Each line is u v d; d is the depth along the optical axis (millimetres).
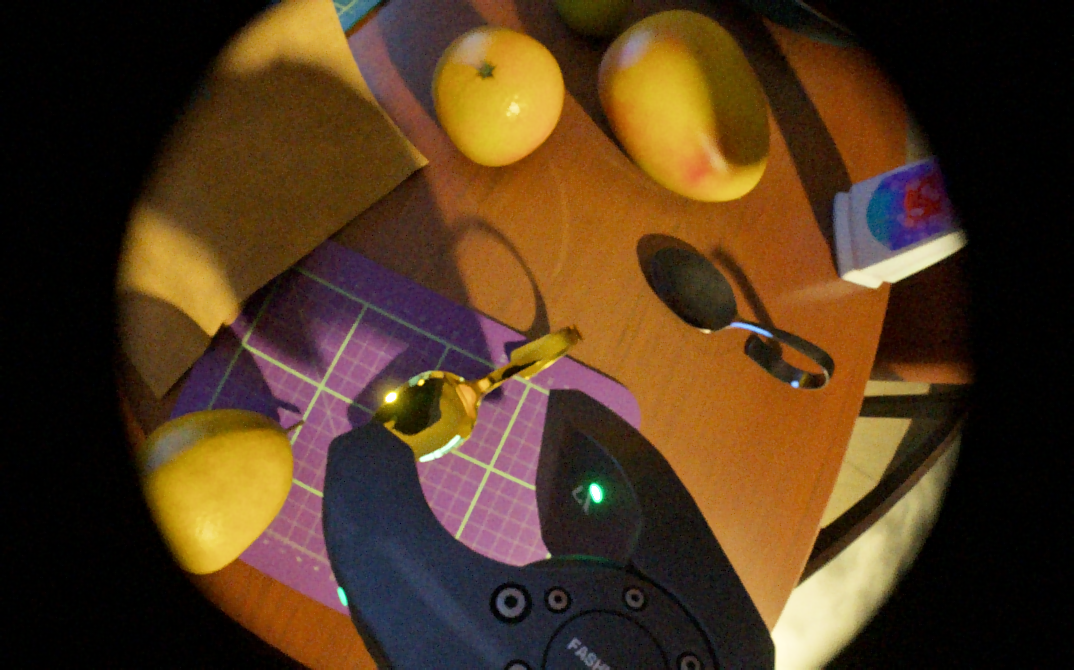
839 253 263
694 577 78
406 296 207
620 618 69
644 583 76
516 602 69
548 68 177
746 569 220
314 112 193
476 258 220
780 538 227
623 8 231
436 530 81
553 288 225
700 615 70
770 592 220
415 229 216
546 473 155
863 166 292
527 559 197
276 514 164
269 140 181
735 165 207
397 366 201
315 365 193
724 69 181
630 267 236
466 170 227
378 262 209
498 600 69
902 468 365
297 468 184
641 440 118
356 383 196
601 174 242
